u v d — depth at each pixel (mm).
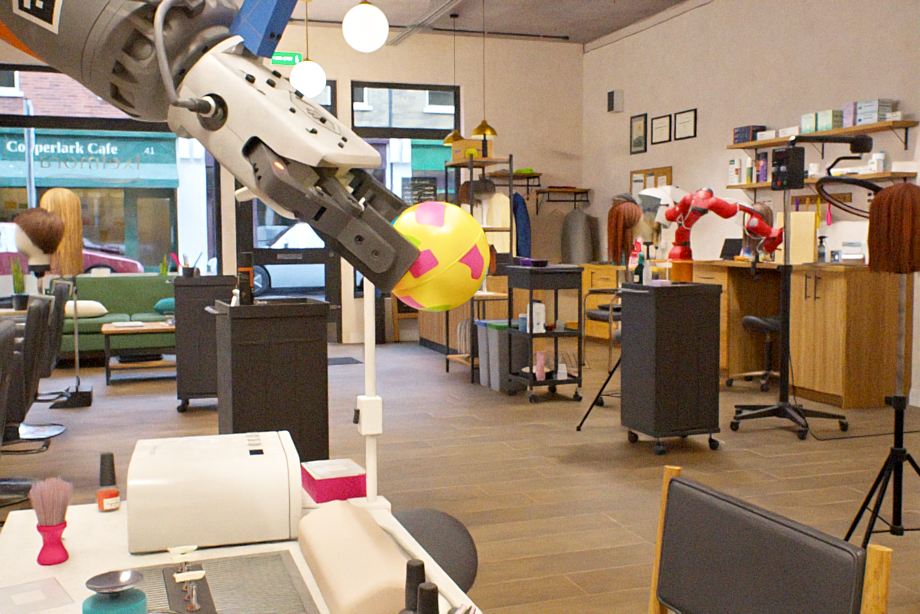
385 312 9911
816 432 5328
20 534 1185
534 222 10391
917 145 6066
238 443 1241
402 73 9808
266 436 1283
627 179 9588
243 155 530
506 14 9005
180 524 1107
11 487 4169
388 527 1177
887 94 6293
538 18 9182
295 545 1132
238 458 1161
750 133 7387
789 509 3861
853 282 5966
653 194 7724
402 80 9813
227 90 525
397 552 984
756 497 4035
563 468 4542
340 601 875
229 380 3659
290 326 3685
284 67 9418
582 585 3041
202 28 553
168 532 1105
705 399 4863
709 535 1256
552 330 6433
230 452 1191
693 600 1277
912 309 6129
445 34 9889
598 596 2949
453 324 8506
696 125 8393
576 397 6335
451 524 1897
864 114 6276
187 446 1226
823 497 4033
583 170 10513
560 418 5760
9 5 546
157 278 8778
